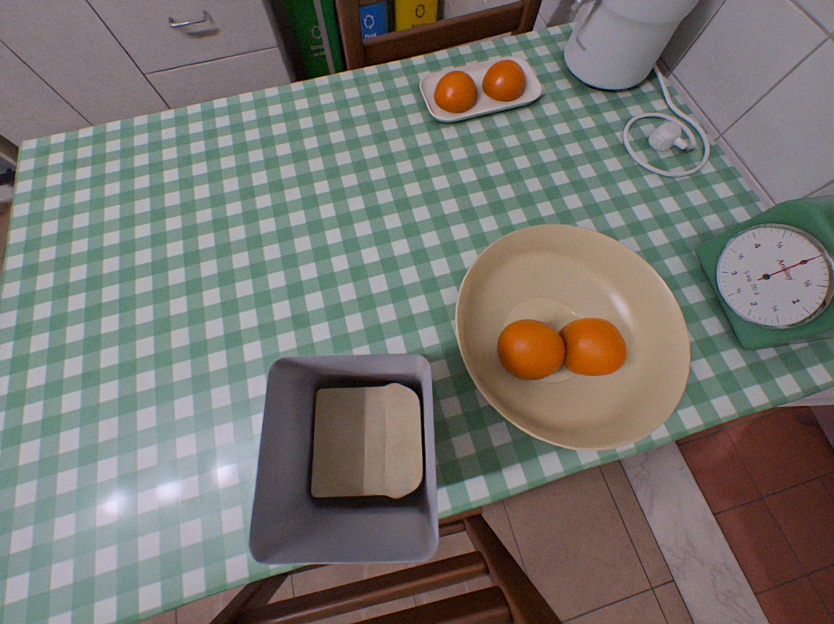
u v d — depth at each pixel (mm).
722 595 939
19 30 910
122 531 366
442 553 981
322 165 532
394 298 454
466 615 349
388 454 320
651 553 974
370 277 465
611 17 487
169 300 458
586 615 928
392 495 308
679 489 1028
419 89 585
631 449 387
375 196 510
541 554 977
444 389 413
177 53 1060
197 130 560
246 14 1019
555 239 418
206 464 388
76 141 555
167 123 566
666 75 601
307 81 595
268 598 540
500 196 508
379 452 321
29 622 341
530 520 1006
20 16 886
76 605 345
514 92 556
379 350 430
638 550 977
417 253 477
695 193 505
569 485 1036
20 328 447
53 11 895
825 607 928
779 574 953
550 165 526
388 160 534
